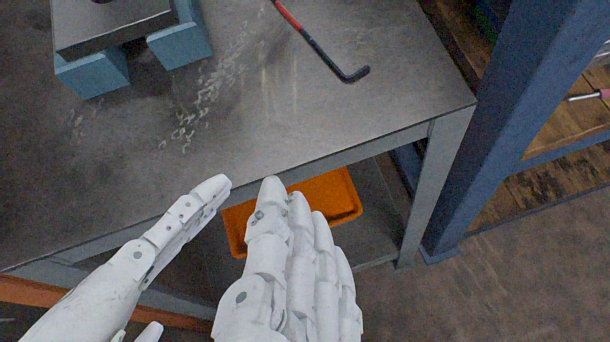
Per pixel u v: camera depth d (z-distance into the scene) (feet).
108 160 1.330
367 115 1.273
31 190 1.322
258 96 1.354
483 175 1.912
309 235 0.588
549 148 1.873
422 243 3.496
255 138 1.292
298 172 1.308
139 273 0.652
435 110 1.250
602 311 3.145
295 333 0.396
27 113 1.453
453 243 3.206
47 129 1.413
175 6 1.338
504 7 1.955
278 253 0.466
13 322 2.177
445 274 3.398
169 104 1.388
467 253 3.441
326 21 1.444
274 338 0.360
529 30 1.168
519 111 1.406
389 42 1.373
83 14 1.293
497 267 3.367
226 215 3.052
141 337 0.945
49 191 1.312
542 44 1.135
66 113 1.430
